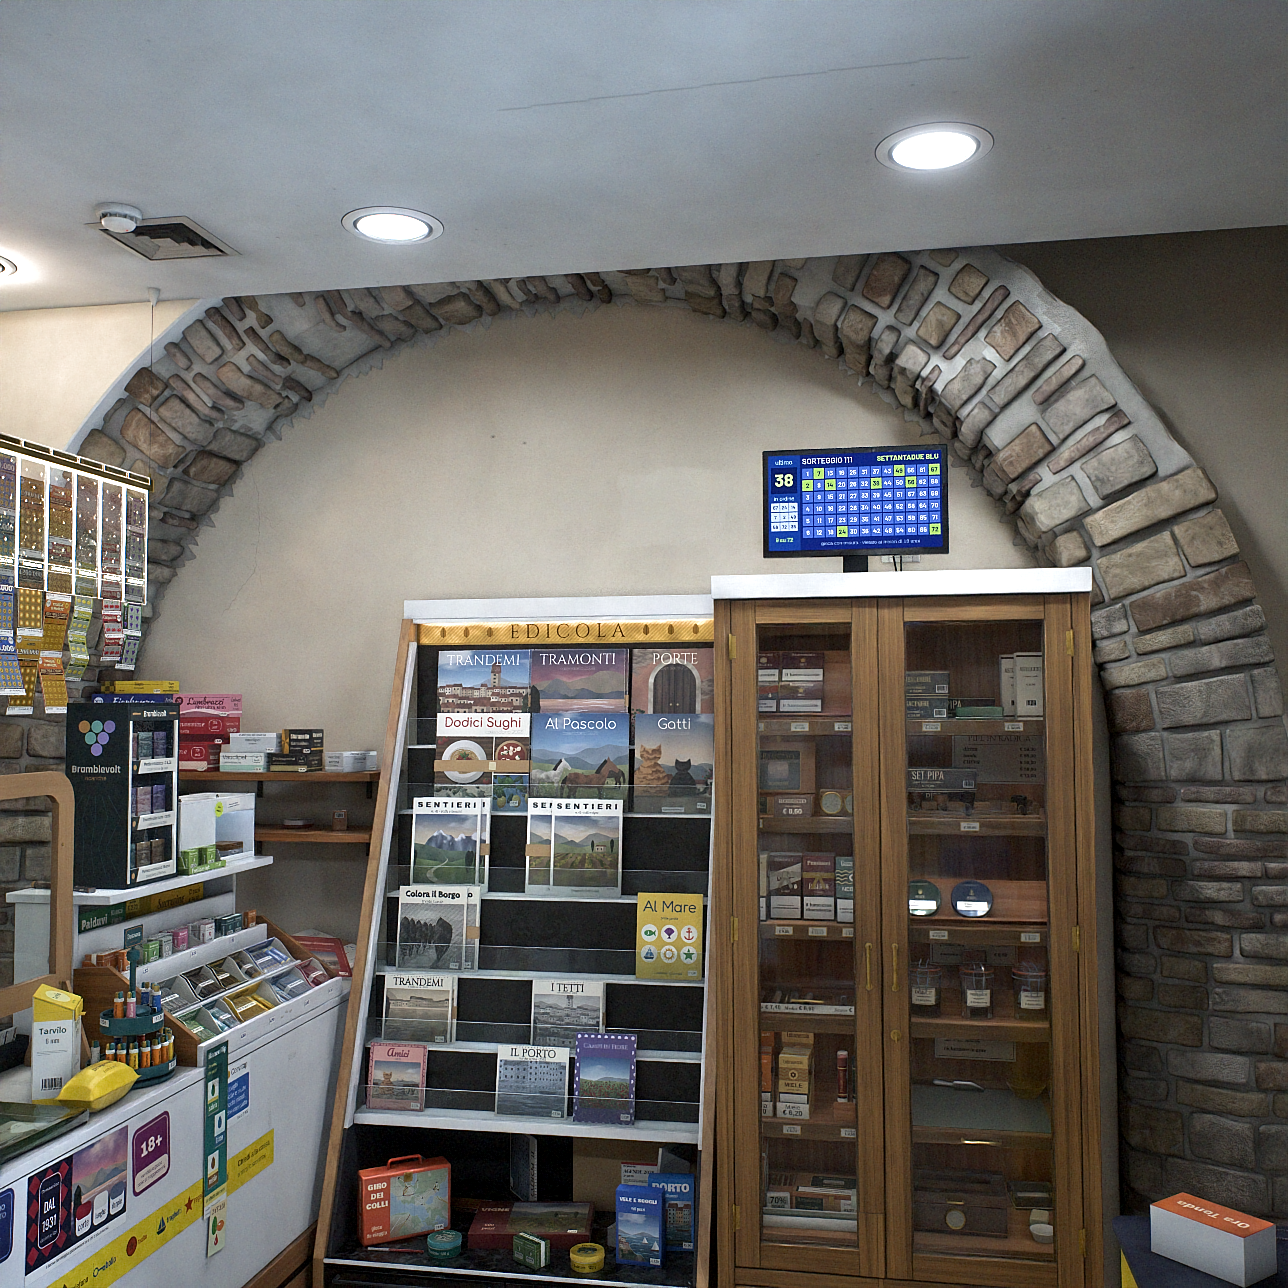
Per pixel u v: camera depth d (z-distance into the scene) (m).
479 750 3.922
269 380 4.115
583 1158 3.713
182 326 3.908
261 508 4.371
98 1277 2.542
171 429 4.015
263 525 4.367
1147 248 3.874
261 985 3.391
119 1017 2.813
